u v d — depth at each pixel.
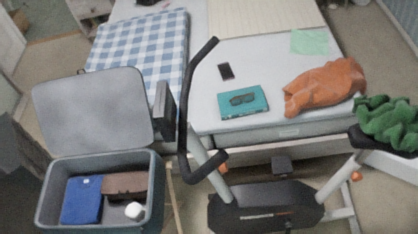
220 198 1.341
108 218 1.354
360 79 1.447
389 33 2.529
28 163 1.429
